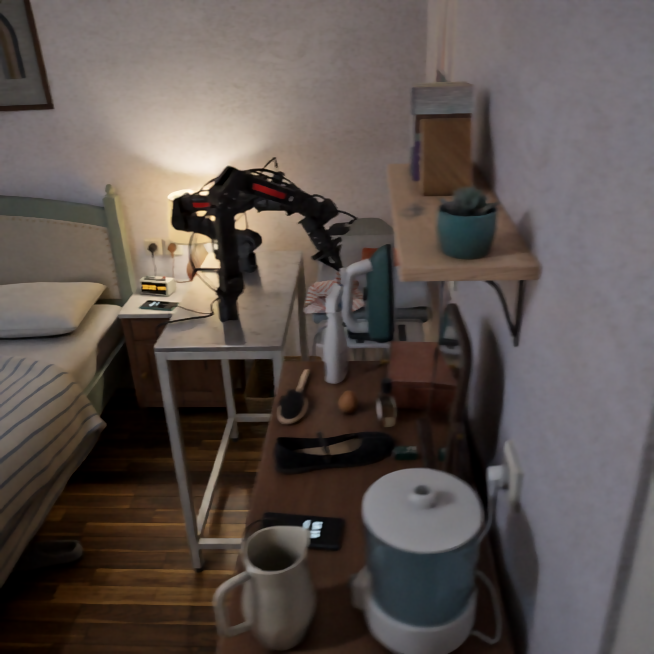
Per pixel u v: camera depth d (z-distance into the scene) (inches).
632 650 24.00
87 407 93.25
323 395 62.04
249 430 115.24
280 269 90.66
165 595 83.85
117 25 100.12
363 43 99.33
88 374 101.99
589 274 27.04
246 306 80.17
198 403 112.96
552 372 32.67
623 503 23.65
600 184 25.66
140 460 108.96
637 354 22.28
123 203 112.89
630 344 22.87
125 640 78.14
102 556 90.20
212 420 118.47
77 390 92.40
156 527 94.80
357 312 77.02
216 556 89.40
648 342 21.39
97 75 103.58
